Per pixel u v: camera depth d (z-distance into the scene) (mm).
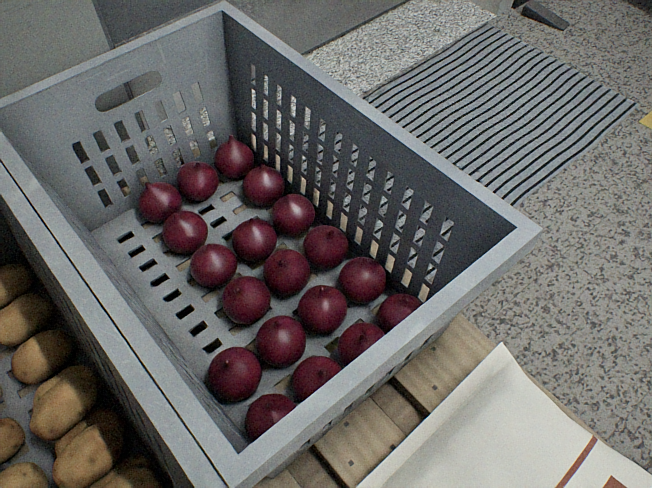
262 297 774
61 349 739
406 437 706
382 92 1323
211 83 906
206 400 565
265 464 455
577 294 992
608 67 1376
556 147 1202
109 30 1037
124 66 796
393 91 1324
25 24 741
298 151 862
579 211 1105
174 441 461
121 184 1020
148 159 906
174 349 703
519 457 581
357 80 1364
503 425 619
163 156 921
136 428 663
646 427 850
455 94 1319
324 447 700
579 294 992
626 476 566
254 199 904
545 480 554
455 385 746
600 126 1239
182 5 1103
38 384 753
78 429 668
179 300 828
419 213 702
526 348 932
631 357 919
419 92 1322
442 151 1206
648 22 1488
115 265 868
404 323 522
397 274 806
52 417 645
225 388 699
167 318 810
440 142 1223
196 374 741
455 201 642
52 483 678
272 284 799
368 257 846
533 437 600
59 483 614
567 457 574
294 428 465
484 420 628
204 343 785
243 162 937
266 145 934
